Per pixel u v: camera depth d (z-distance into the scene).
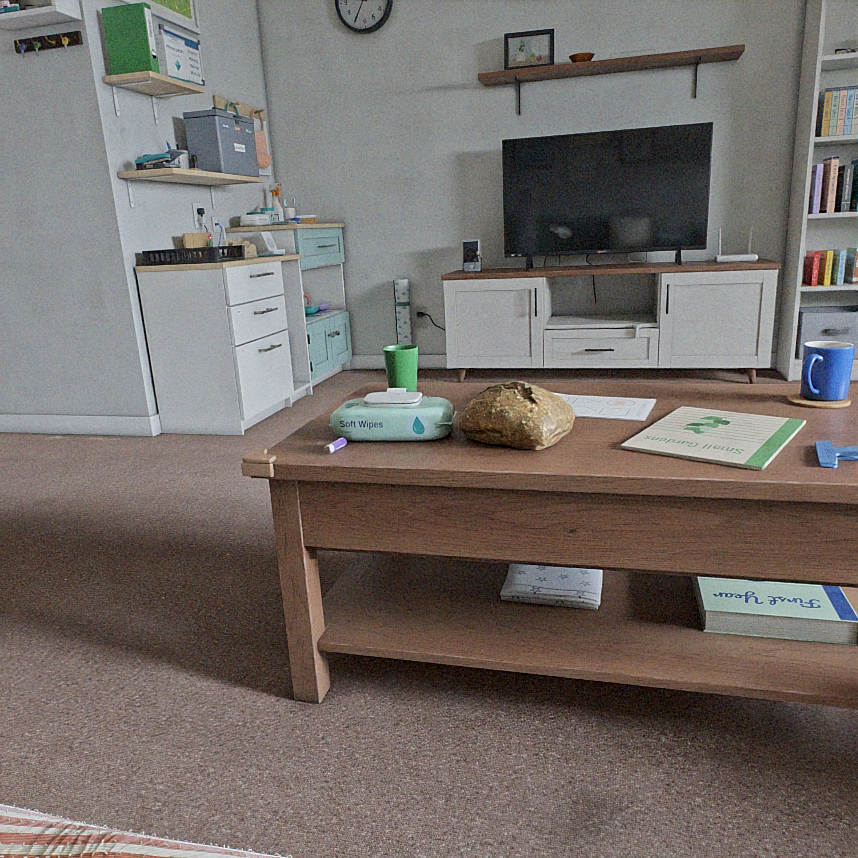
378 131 3.787
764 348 3.202
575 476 0.974
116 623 1.521
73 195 2.765
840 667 1.060
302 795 1.027
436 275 3.923
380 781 1.045
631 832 0.936
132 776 1.081
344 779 1.053
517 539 1.046
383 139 3.792
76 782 1.075
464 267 3.651
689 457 1.005
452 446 1.124
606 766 1.051
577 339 3.410
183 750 1.131
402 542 1.097
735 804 0.971
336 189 3.932
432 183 3.791
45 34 2.611
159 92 2.881
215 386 2.891
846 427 1.113
